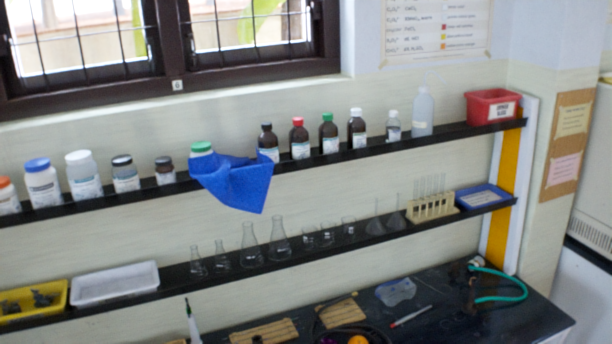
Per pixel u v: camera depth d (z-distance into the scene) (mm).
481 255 2041
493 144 1881
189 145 1400
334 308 1752
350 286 1877
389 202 1783
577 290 1921
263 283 1705
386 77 1567
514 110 1632
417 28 1539
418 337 1599
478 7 1598
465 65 1674
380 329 1649
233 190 1291
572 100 1602
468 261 2005
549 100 1597
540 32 1570
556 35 1506
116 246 1433
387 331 1637
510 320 1640
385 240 1578
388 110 1621
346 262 1818
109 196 1171
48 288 1340
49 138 1235
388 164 1711
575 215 1897
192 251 1543
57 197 1172
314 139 1555
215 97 1376
